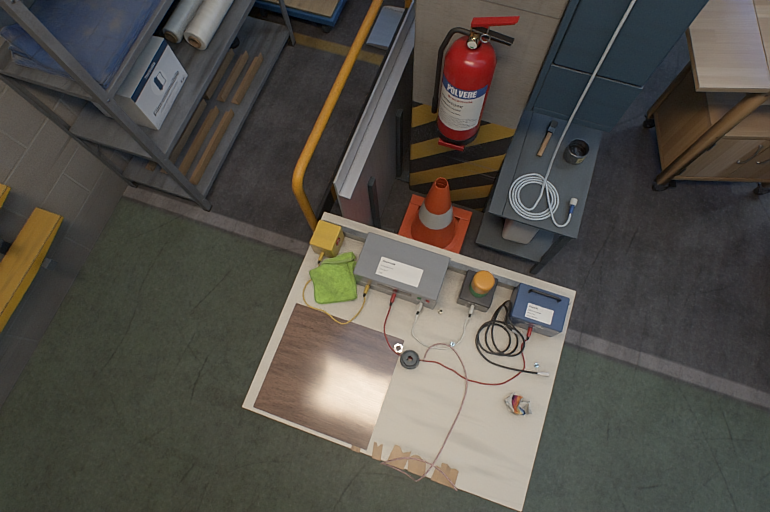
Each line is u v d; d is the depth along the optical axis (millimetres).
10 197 1867
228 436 2086
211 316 2256
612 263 2291
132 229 2405
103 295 2300
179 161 2383
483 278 1209
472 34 1193
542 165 1850
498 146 1804
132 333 2239
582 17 1139
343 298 1350
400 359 1291
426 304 1313
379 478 2021
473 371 1294
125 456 2070
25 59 1594
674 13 1053
